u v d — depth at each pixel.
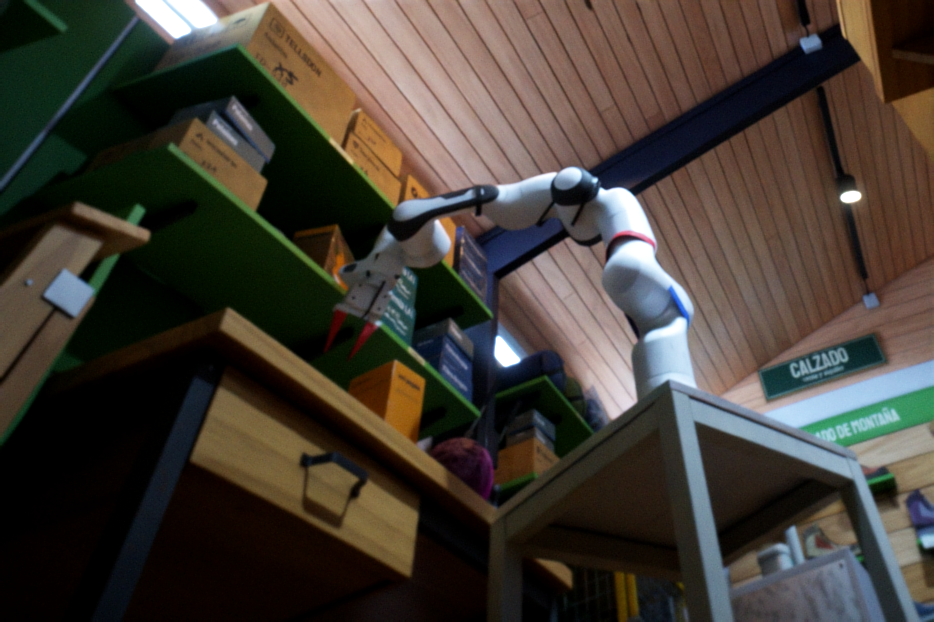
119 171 1.399
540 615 1.616
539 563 1.561
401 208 1.637
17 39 1.245
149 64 1.794
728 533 1.286
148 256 1.544
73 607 0.749
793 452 1.090
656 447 1.064
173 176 1.428
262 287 1.664
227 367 0.959
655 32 2.855
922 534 3.642
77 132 1.552
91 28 1.677
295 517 0.995
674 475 0.902
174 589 1.053
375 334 1.847
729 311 4.110
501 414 2.735
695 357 4.196
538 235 2.907
